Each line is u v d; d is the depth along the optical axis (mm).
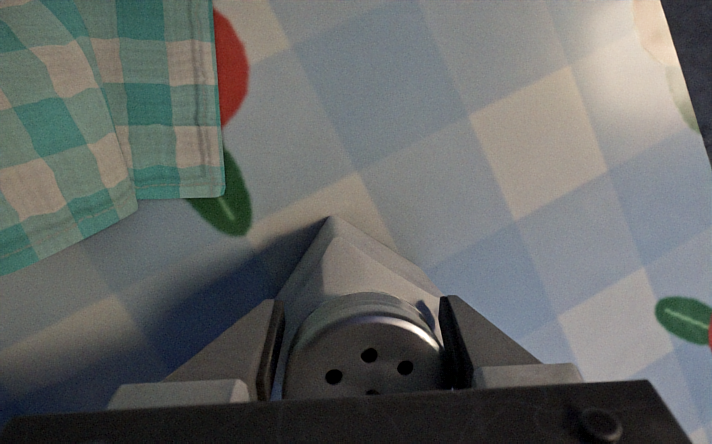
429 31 196
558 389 81
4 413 183
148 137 178
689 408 263
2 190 132
